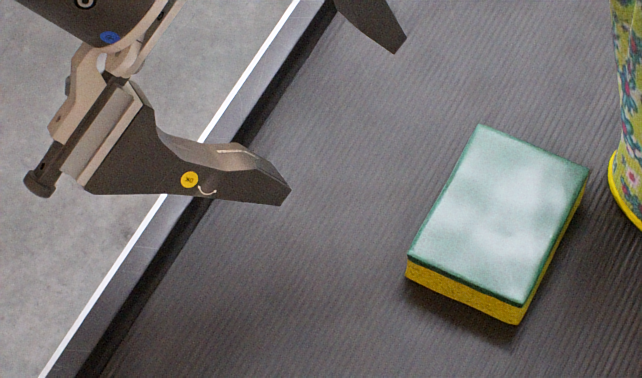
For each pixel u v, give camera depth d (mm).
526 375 621
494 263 623
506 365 624
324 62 709
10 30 1963
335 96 699
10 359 1707
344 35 718
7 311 1740
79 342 619
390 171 676
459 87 700
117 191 548
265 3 1978
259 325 636
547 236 630
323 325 635
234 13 1970
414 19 722
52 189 547
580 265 648
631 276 645
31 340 1720
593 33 716
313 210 666
